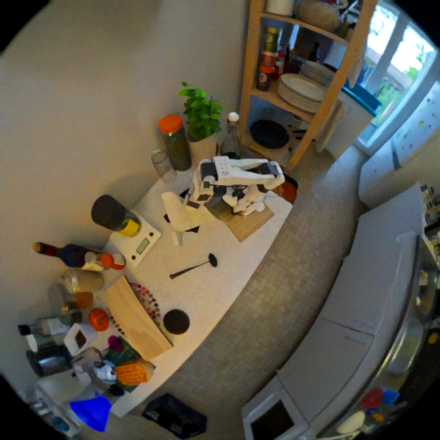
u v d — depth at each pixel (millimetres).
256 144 981
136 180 508
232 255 512
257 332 1035
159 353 367
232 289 475
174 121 415
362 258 910
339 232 1312
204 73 431
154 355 362
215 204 559
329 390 368
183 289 472
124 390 303
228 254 513
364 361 350
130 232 468
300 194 1442
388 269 597
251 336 1024
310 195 1441
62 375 335
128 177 466
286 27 498
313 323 1037
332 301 955
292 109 583
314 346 769
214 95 562
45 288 287
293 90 519
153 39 213
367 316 553
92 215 348
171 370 367
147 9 128
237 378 880
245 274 491
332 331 733
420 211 495
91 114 239
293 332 1021
